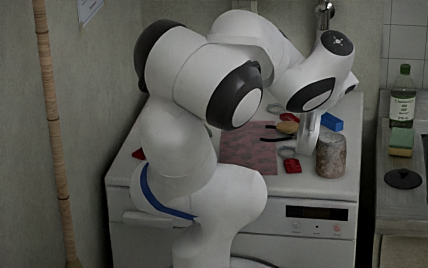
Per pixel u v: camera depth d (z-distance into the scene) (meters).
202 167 1.401
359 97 2.352
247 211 1.528
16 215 1.606
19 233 1.624
